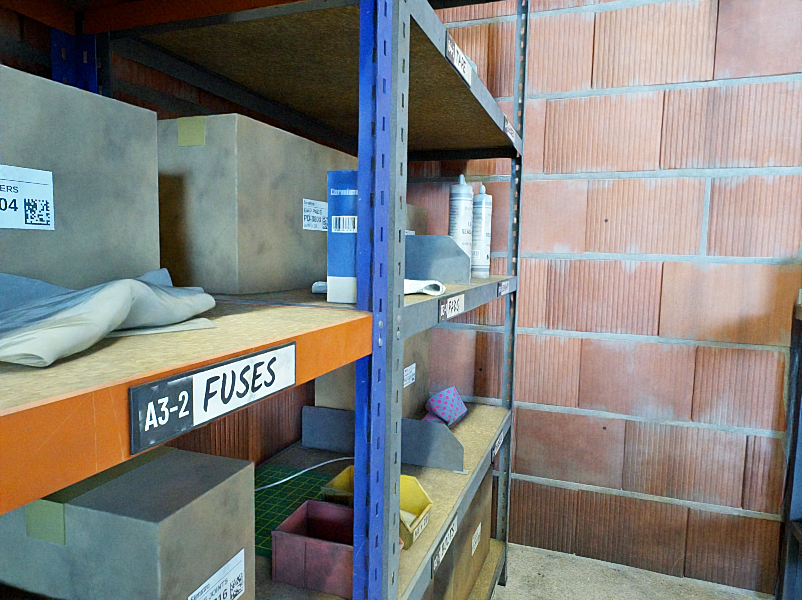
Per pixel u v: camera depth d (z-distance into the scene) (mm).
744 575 1626
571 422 1761
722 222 1570
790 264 1522
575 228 1707
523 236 1764
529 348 1788
